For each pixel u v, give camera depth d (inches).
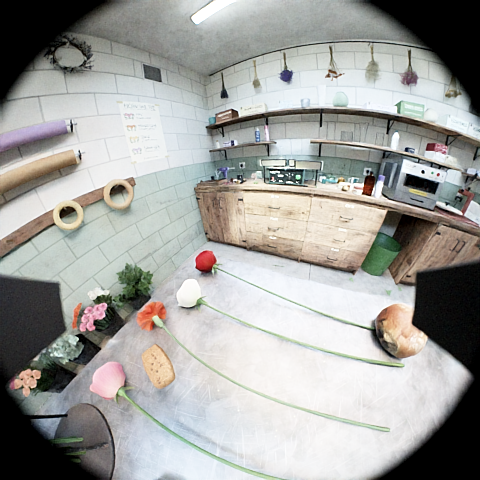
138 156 37.11
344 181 45.68
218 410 4.41
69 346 17.66
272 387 5.24
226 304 10.41
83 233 27.48
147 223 47.81
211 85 47.78
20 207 10.93
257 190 50.93
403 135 24.73
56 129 11.96
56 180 17.71
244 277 12.68
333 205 39.06
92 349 23.78
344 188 36.04
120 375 4.79
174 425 3.54
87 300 29.34
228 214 63.87
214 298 11.00
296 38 19.92
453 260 18.05
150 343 7.68
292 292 10.57
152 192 46.64
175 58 27.94
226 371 6.27
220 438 3.16
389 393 2.83
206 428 3.57
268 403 4.54
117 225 37.17
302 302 9.62
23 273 12.47
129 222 40.98
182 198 61.03
